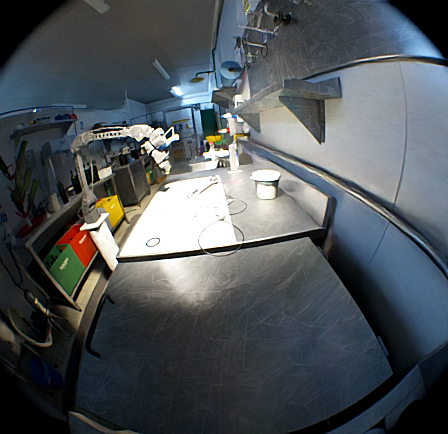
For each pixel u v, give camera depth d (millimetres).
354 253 358
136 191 2878
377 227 272
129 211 2875
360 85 203
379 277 260
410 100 102
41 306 628
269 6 271
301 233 456
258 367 182
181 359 201
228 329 249
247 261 392
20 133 596
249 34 582
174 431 79
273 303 284
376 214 272
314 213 492
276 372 169
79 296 1207
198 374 178
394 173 203
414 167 150
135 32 1023
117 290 330
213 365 192
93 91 2402
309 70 328
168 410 115
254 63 697
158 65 2334
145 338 231
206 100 6207
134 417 87
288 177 646
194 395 144
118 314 272
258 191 661
